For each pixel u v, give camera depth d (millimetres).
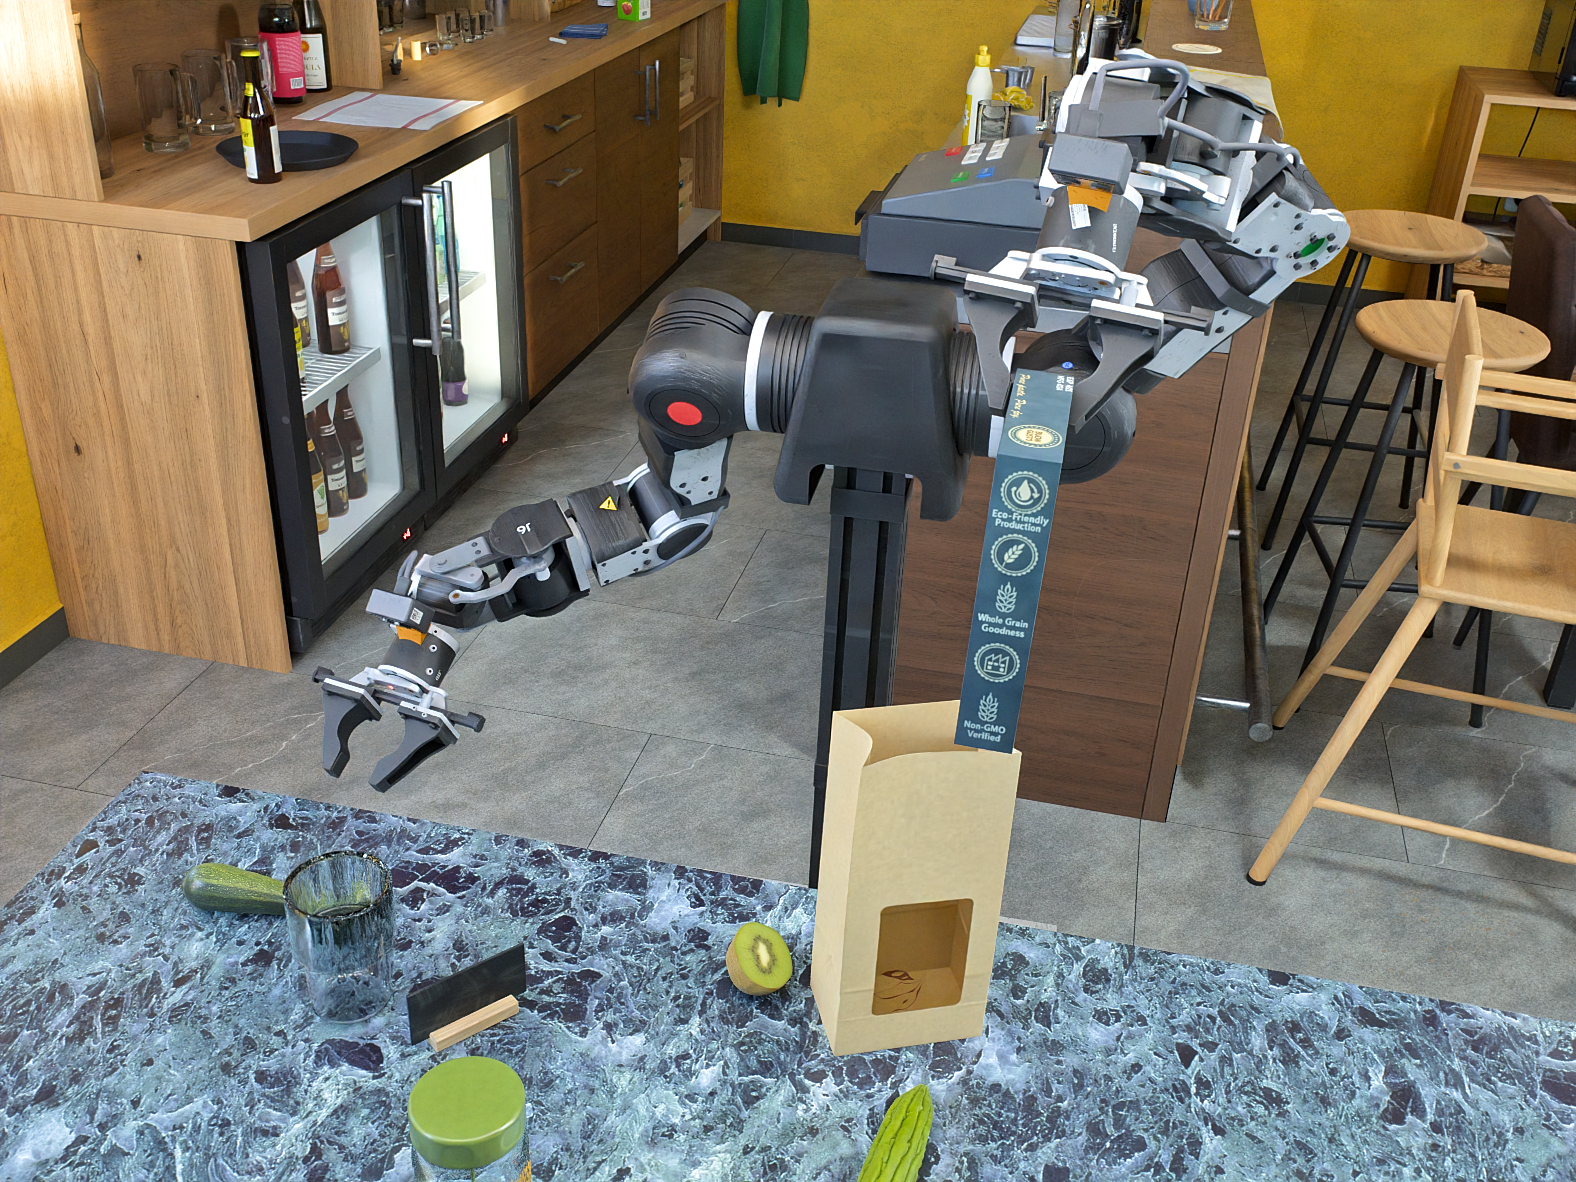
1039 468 825
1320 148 5114
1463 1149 1132
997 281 941
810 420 1224
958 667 2648
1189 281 1145
